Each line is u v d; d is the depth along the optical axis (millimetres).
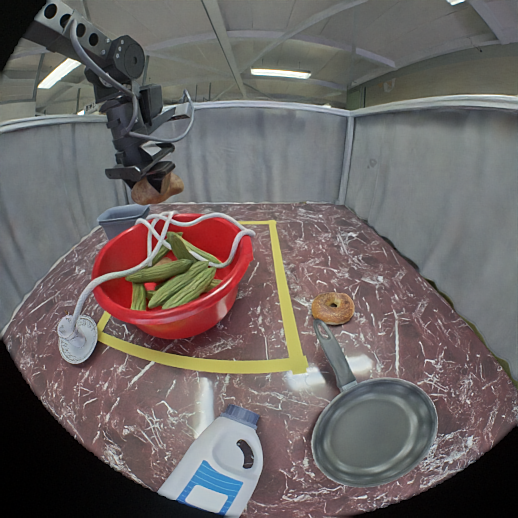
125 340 198
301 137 938
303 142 953
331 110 862
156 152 214
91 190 519
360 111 780
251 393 182
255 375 217
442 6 552
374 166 782
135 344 202
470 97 230
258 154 923
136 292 274
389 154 665
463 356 169
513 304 132
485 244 260
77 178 419
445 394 111
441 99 324
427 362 197
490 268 225
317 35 2032
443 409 82
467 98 240
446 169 398
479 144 266
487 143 237
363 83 3638
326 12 1248
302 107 831
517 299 126
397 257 567
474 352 161
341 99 6248
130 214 519
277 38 1975
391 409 128
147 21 1010
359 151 898
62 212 329
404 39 1541
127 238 359
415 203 529
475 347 171
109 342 172
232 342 277
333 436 104
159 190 252
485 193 264
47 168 229
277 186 1015
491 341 148
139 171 186
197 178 914
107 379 97
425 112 434
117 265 301
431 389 137
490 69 712
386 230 703
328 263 544
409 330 287
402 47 1778
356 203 961
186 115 284
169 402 124
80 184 446
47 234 236
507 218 193
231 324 318
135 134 179
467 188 323
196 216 498
